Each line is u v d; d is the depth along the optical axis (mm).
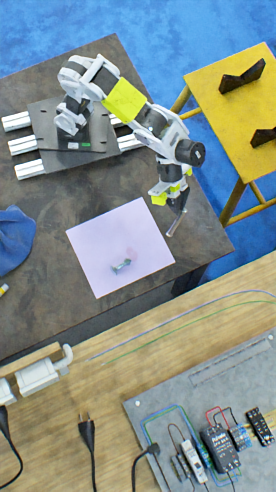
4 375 1622
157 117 1730
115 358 1804
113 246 1977
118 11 3212
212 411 1736
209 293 1868
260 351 1788
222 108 2450
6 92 2166
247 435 1672
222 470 1613
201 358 1805
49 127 2071
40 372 1642
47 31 3174
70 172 2065
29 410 1760
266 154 2383
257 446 1706
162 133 1782
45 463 1714
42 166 2040
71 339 2466
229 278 1883
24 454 1722
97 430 1742
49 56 3125
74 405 1764
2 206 2026
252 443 1708
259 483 1675
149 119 1727
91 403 1766
